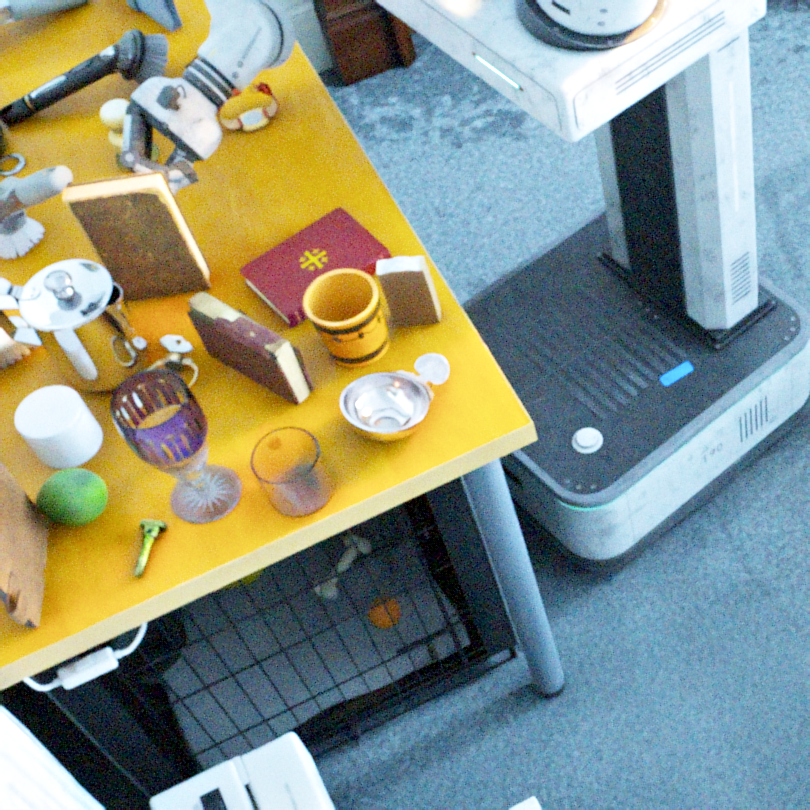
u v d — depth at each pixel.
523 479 2.344
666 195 2.212
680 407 2.341
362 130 3.092
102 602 1.623
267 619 2.431
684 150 2.088
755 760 2.294
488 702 2.363
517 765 2.302
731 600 2.450
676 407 2.341
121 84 2.086
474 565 2.134
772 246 2.876
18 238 1.899
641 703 2.353
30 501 1.644
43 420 1.685
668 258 2.340
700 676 2.376
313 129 2.022
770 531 2.521
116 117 1.924
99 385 1.759
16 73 2.107
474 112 3.111
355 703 2.355
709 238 2.223
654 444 2.303
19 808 1.491
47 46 2.137
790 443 2.619
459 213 2.952
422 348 1.804
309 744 2.295
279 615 2.434
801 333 2.416
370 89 3.161
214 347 1.775
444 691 2.371
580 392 2.364
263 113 2.033
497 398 1.759
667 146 2.116
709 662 2.389
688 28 1.691
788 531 2.519
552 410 2.346
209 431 1.746
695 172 2.109
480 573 2.157
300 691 2.358
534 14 1.625
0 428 1.759
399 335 1.817
